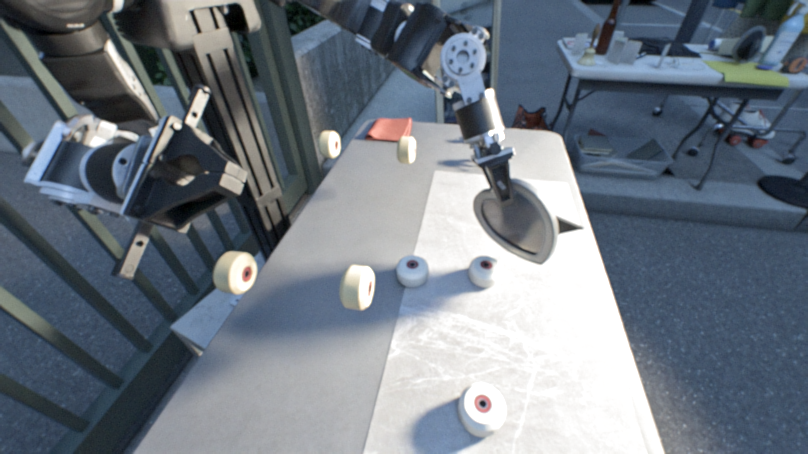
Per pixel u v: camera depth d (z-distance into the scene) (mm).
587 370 448
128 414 1003
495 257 606
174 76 1046
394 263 596
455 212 704
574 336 486
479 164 411
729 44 1574
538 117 1926
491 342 479
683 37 2669
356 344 478
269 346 476
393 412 409
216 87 512
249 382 438
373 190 767
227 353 468
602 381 437
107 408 941
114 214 303
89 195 289
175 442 386
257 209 660
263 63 1474
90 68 389
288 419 404
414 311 519
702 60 1562
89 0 349
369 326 500
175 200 249
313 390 430
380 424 399
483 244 631
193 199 268
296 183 1839
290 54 1585
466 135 449
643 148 2013
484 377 441
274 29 1447
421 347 474
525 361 458
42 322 780
